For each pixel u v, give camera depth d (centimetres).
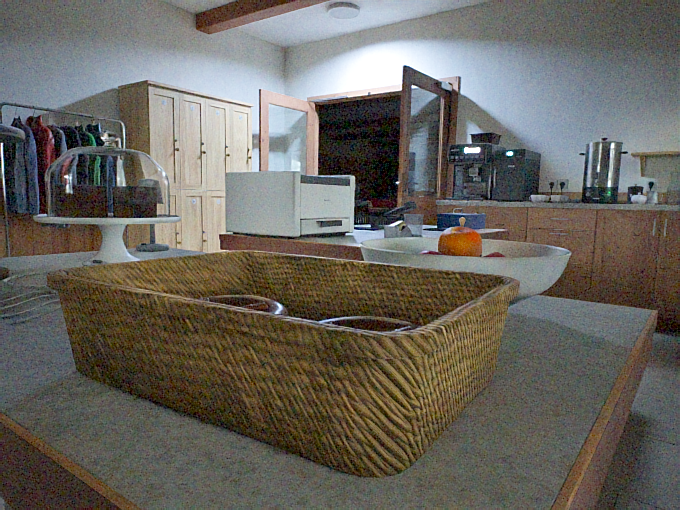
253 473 28.2
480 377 38.9
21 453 32.8
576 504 28.0
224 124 496.8
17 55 389.9
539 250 73.9
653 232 343.0
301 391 28.5
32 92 400.2
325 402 27.7
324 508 25.2
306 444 29.2
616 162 370.7
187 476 27.8
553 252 70.6
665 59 390.4
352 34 562.9
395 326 43.1
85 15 428.2
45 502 31.8
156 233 444.4
